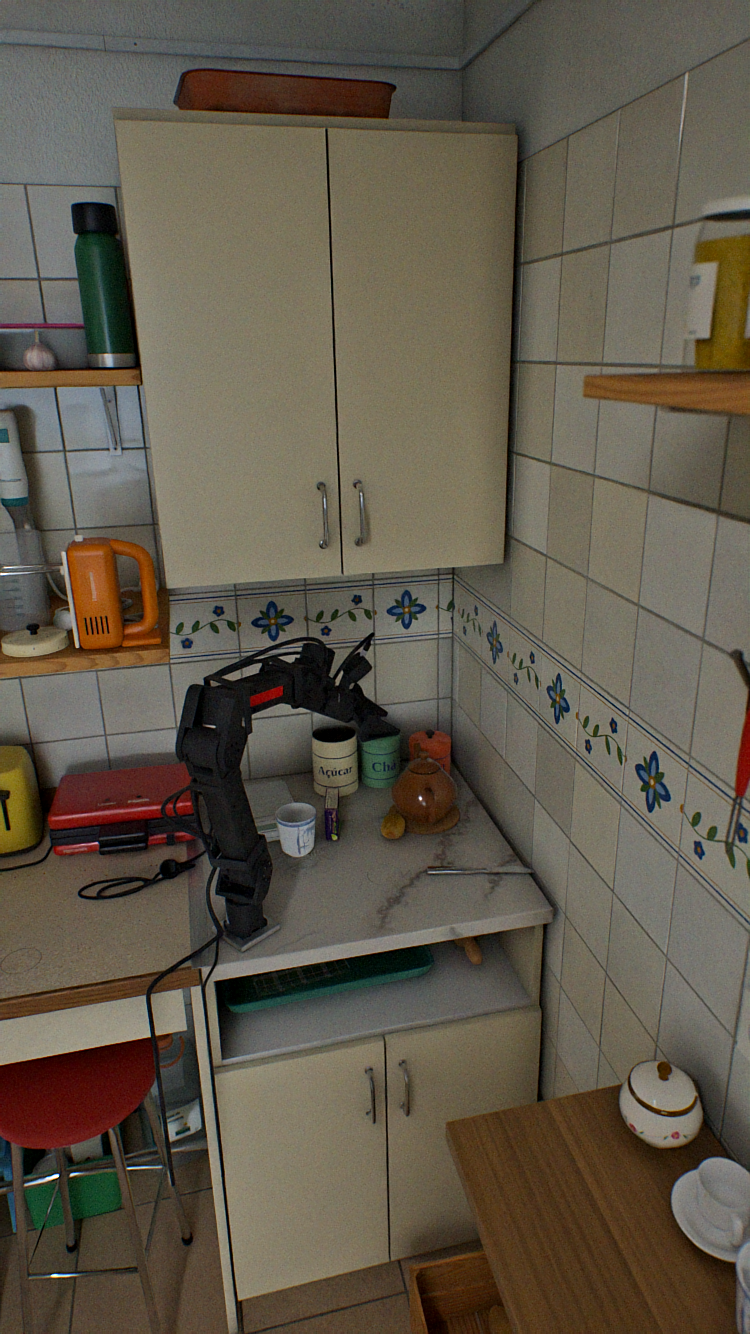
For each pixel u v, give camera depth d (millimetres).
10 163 1479
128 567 1742
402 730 2014
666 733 1098
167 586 1439
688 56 939
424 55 1561
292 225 1302
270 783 1897
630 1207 983
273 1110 1528
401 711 1996
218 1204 1583
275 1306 1750
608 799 1276
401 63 1556
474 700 1854
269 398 1377
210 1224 1914
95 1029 1388
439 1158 1665
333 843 1706
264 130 1253
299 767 1983
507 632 1620
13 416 1507
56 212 1511
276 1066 1497
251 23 1493
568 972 1490
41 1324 1729
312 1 1503
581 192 1182
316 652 1549
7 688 1766
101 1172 1896
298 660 1548
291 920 1479
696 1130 1029
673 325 998
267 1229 1620
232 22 1486
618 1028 1319
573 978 1471
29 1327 1595
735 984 1004
